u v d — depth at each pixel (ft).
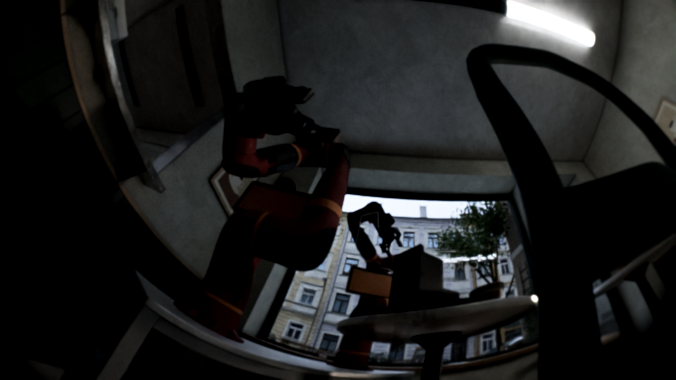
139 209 2.452
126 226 2.145
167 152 3.510
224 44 4.502
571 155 5.369
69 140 1.345
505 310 0.850
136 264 2.132
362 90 7.279
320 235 1.642
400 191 7.733
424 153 7.760
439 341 1.007
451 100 6.519
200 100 9.392
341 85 7.395
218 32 4.384
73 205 1.296
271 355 1.009
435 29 5.617
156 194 2.891
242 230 1.640
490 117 0.389
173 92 9.886
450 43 5.667
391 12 5.773
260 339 3.044
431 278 1.431
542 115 5.412
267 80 1.005
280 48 7.092
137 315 0.460
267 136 6.748
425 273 1.449
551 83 4.749
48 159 1.003
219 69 4.871
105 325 0.601
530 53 0.571
